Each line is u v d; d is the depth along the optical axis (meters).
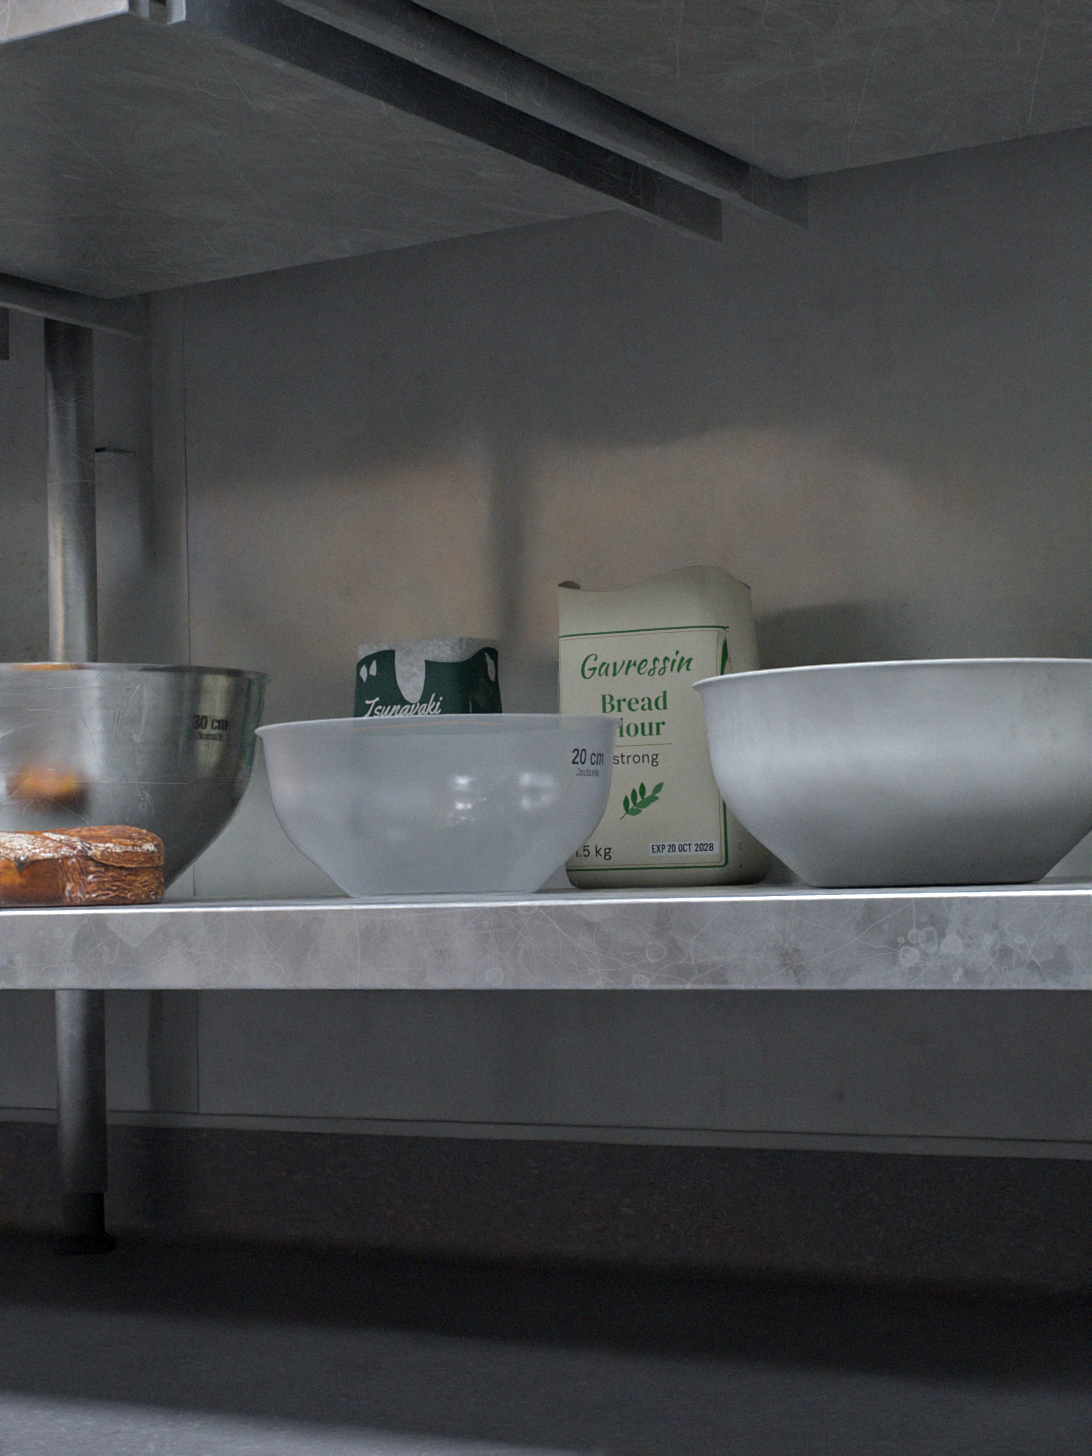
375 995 1.946
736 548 1.802
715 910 1.105
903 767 1.177
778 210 1.686
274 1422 1.359
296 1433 1.330
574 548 1.869
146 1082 2.056
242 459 2.027
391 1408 1.386
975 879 1.216
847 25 1.356
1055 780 1.190
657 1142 1.812
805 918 1.084
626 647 1.648
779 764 1.207
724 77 1.440
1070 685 1.188
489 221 1.745
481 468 1.912
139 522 2.079
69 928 1.290
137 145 1.542
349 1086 1.955
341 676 1.971
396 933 1.189
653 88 1.457
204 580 2.043
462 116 1.484
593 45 1.378
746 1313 1.650
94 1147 2.002
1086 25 1.367
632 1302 1.704
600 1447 1.279
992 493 1.706
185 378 2.059
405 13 1.322
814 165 1.627
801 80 1.449
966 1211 1.695
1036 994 1.679
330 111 1.484
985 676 1.172
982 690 1.172
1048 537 1.685
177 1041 2.040
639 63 1.411
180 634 2.051
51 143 1.533
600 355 1.863
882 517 1.746
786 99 1.485
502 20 1.333
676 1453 1.262
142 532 2.077
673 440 1.830
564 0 1.305
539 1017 1.871
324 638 1.981
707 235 1.739
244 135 1.527
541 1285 1.783
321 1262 1.917
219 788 1.570
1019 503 1.696
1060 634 1.679
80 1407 1.411
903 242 1.745
